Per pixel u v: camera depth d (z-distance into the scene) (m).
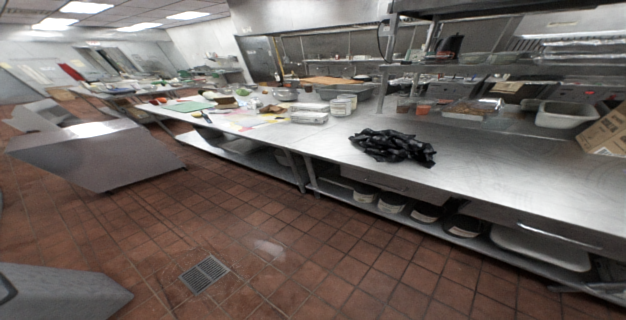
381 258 1.195
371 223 1.437
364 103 1.928
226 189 1.861
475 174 0.811
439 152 0.989
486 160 0.905
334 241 1.313
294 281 1.094
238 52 5.844
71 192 1.909
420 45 3.460
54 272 0.925
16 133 3.567
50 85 6.397
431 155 0.891
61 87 6.528
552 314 0.920
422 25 3.232
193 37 6.329
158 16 4.670
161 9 3.986
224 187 1.891
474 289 1.025
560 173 0.795
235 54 5.974
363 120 1.472
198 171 2.169
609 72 0.825
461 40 1.377
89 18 4.581
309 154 1.044
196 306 1.003
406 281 1.073
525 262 0.959
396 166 0.887
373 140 0.974
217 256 1.247
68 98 6.349
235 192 1.816
